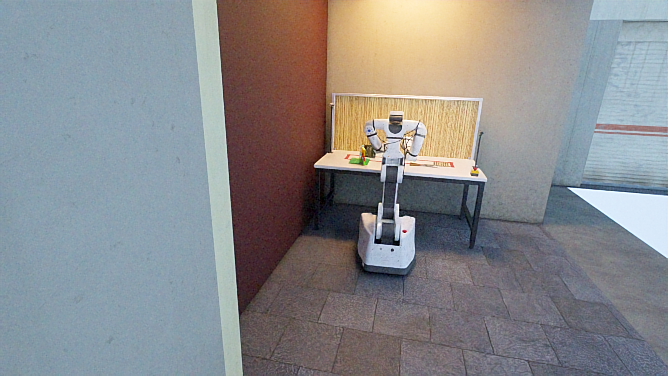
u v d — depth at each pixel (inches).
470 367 83.17
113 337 28.89
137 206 30.16
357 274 121.17
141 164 30.17
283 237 129.53
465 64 155.68
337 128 173.06
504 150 162.76
